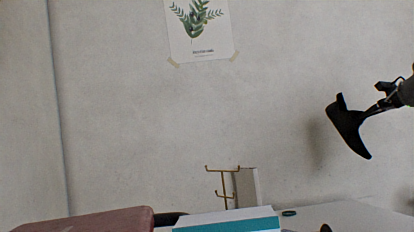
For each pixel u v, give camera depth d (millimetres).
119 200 1559
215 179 1623
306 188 1680
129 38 1615
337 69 1745
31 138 1179
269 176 1659
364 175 1725
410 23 1818
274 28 1715
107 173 1560
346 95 1742
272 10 1720
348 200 1659
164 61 1629
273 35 1712
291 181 1672
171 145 1606
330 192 1695
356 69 1759
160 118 1608
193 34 1656
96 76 1583
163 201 1584
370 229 1180
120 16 1616
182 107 1626
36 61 1327
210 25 1671
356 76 1756
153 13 1638
